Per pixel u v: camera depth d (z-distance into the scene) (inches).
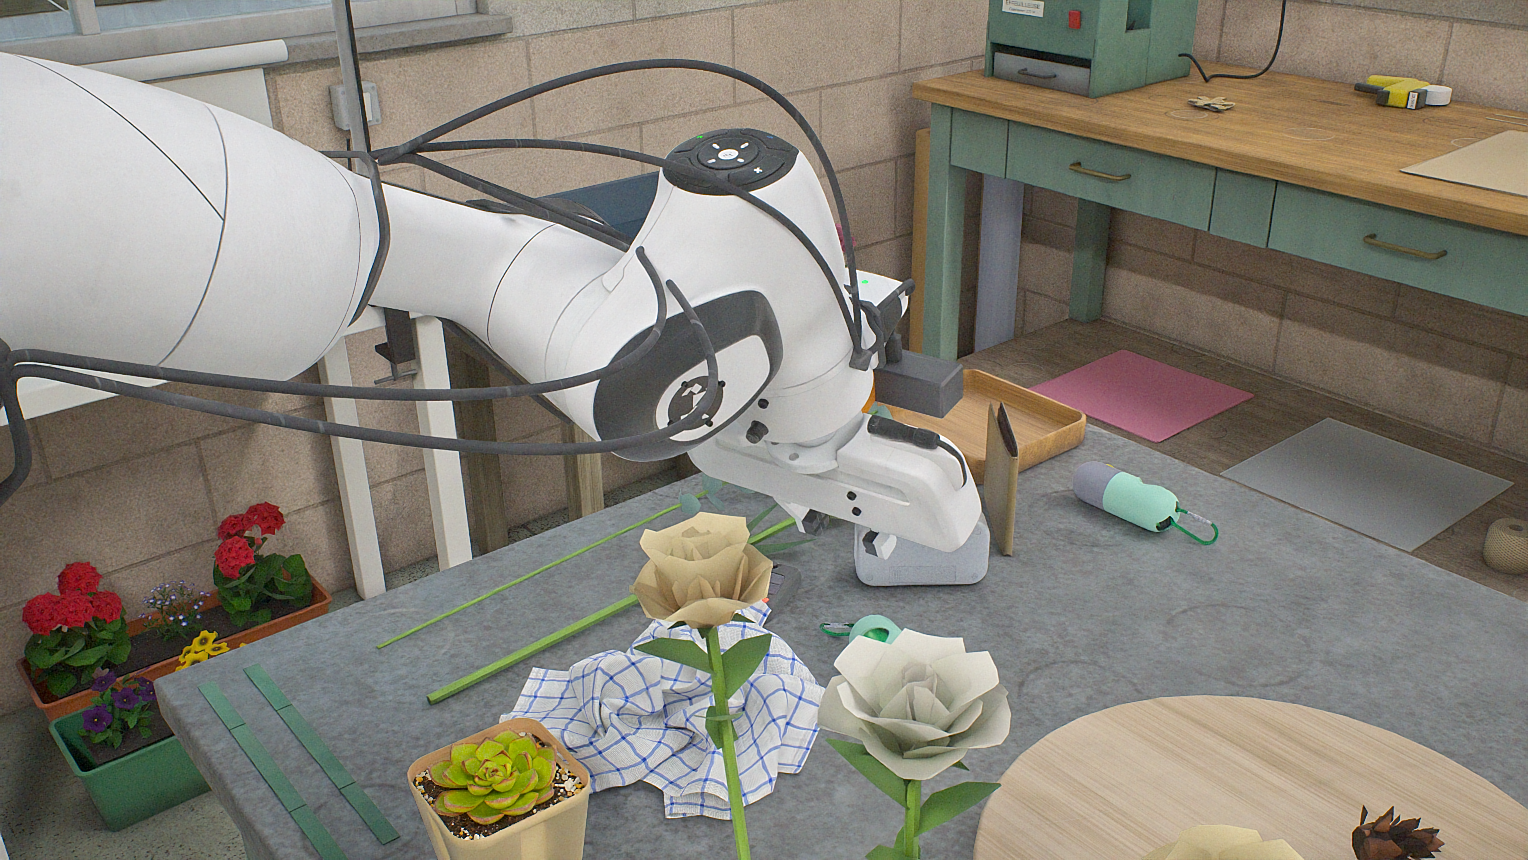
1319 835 31.61
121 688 92.08
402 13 100.31
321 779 37.07
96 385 17.24
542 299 28.00
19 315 18.39
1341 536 47.65
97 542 97.39
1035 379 125.94
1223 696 36.35
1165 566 46.09
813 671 41.10
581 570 46.50
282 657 42.22
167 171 19.06
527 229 29.04
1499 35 103.19
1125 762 34.03
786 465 32.82
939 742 18.53
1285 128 99.79
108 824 86.01
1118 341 133.80
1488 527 100.54
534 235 28.97
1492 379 111.26
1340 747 34.40
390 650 42.46
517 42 104.98
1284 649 41.69
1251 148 94.88
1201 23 122.42
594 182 113.67
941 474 31.41
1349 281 118.54
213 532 102.72
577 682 38.53
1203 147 96.14
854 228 134.62
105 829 86.75
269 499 104.71
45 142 18.02
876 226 136.47
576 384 20.71
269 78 94.10
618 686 38.23
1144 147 99.99
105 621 91.51
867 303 30.49
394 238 26.58
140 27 90.10
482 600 44.92
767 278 27.57
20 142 17.82
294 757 37.92
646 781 36.48
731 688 23.11
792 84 123.53
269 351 20.98
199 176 19.40
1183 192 100.12
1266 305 125.64
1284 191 93.76
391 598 45.13
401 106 100.80
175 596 94.58
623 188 112.10
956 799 19.81
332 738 38.64
